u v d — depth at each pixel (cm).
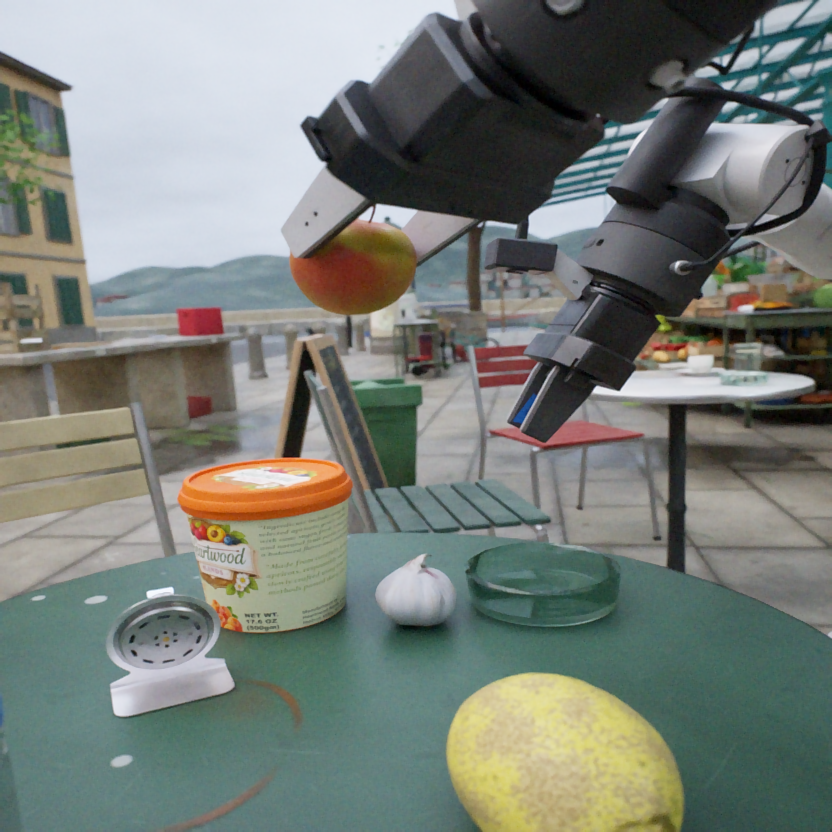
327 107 28.0
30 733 37.2
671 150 48.0
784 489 313.4
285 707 38.7
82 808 31.3
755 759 32.7
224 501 45.5
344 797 31.3
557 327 54.5
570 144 30.3
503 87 26.3
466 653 43.9
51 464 115.4
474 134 27.3
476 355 269.1
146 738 36.3
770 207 44.6
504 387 759.2
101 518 313.4
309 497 46.3
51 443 115.9
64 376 497.7
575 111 28.2
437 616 46.5
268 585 46.9
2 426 111.8
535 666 41.9
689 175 49.7
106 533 290.6
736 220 52.3
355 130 27.0
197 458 440.4
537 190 33.0
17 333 392.0
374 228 34.6
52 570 249.2
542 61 24.3
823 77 633.7
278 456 219.5
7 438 112.0
